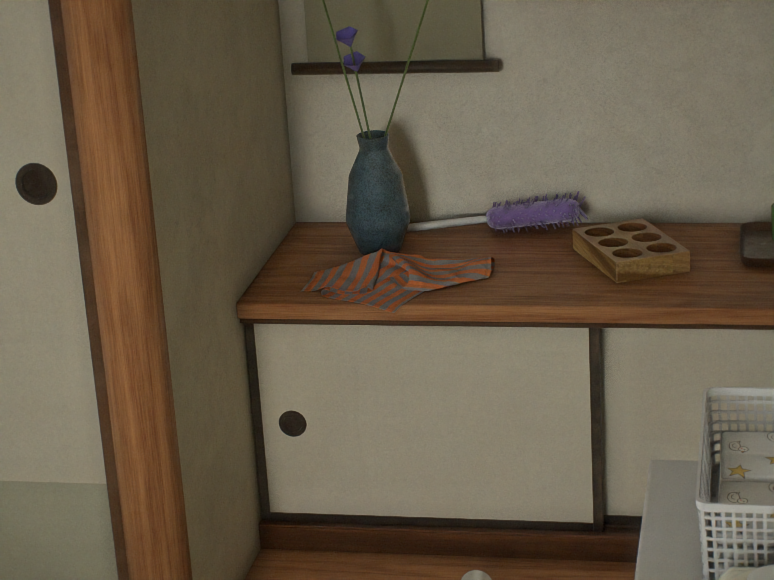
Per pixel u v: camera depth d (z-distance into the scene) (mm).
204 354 3126
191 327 3052
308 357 3357
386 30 3546
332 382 3366
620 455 3346
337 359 3348
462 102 3587
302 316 3294
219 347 3213
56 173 2920
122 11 2718
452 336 3291
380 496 3428
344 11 3548
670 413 3300
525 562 3380
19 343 3038
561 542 3370
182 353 3005
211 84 3152
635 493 3367
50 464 3106
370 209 3456
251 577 3388
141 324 2868
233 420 3303
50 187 2938
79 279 2977
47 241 2964
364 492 3431
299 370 3370
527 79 3548
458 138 3614
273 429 3421
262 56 3475
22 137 2910
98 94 2740
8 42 2859
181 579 3032
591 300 3217
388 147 3647
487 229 3618
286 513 3476
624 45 3491
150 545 2992
